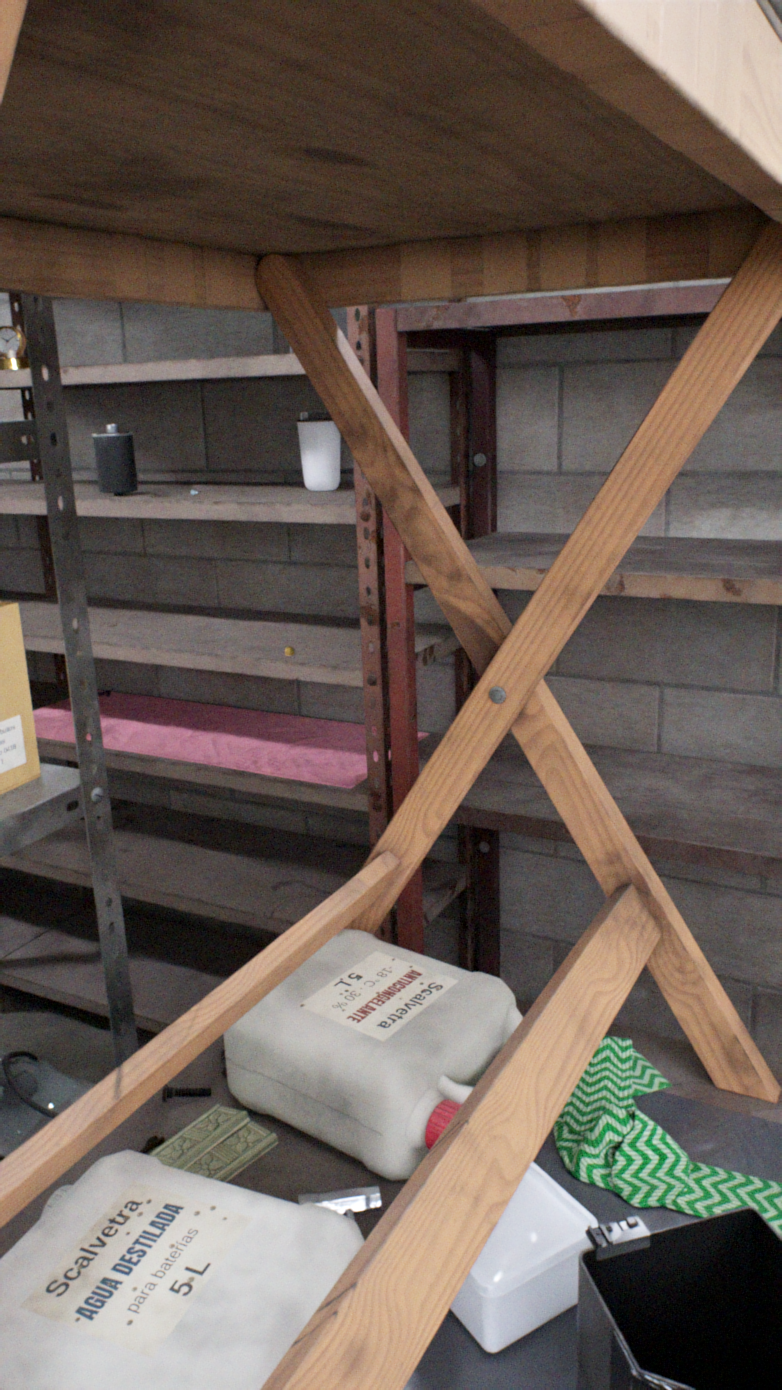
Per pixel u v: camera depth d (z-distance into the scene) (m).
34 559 2.754
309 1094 1.037
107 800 1.092
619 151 0.687
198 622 2.331
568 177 0.768
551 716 1.111
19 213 0.836
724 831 1.702
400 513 1.131
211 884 2.302
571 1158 1.021
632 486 0.976
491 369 2.008
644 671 2.061
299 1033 1.044
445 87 0.526
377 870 1.176
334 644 2.084
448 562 1.119
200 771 2.137
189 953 2.676
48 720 2.483
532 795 1.879
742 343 0.901
